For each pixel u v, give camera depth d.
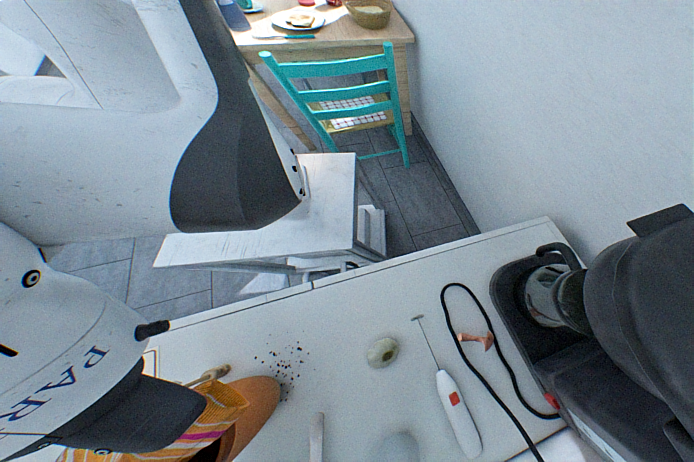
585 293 0.198
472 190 1.122
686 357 0.125
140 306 0.984
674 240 0.162
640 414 0.203
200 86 0.132
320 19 0.931
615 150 0.385
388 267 0.446
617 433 0.198
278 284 1.084
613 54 0.332
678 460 0.158
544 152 0.546
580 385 0.268
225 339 0.362
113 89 0.260
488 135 0.764
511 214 0.833
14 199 0.097
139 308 0.981
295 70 0.689
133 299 0.994
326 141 1.044
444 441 0.331
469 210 1.299
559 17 0.385
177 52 0.128
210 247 0.544
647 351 0.128
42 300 0.094
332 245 0.578
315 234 0.587
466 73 0.739
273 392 0.311
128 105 0.266
